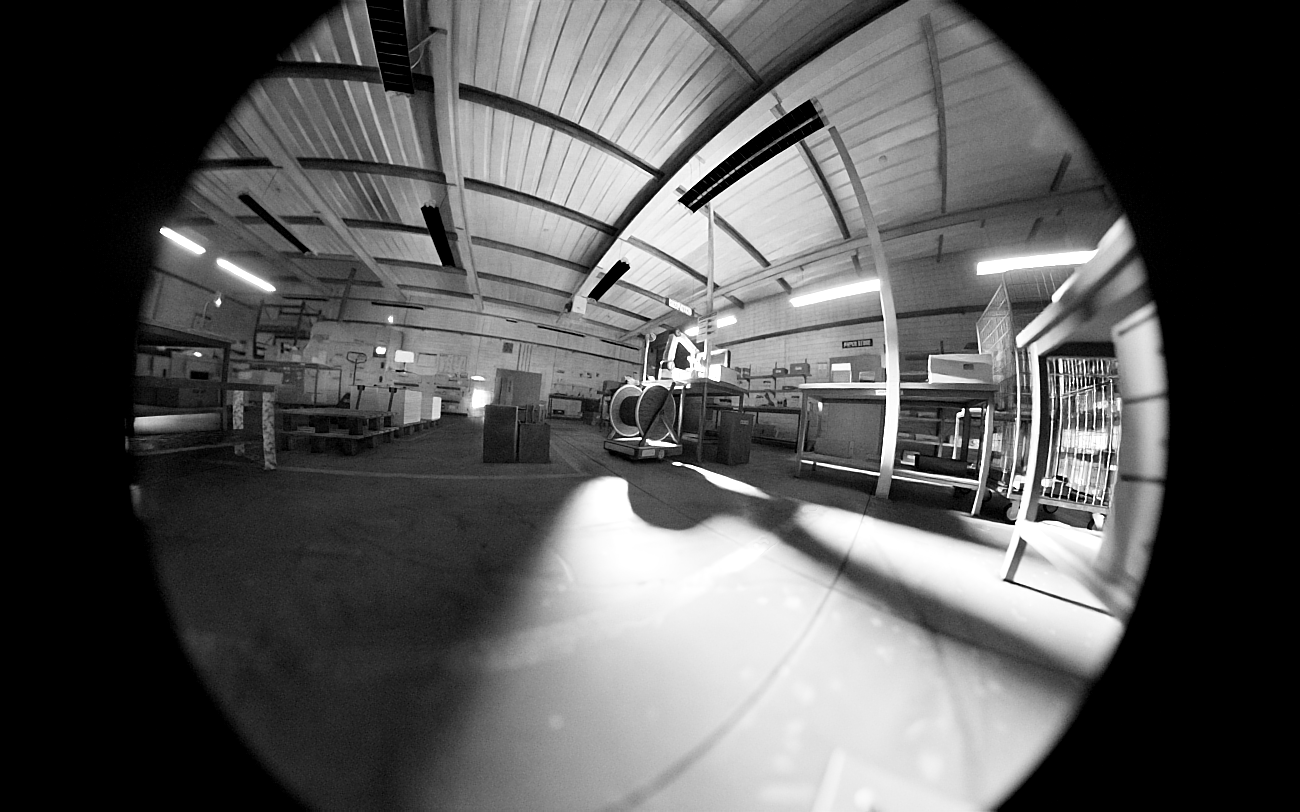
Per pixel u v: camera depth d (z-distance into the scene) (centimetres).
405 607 25.2
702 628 36.7
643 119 138.8
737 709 19.2
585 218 299.0
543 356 760.0
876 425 270.5
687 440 245.0
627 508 99.6
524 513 79.9
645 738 15.6
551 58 67.2
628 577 52.8
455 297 543.0
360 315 387.3
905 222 157.0
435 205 147.7
